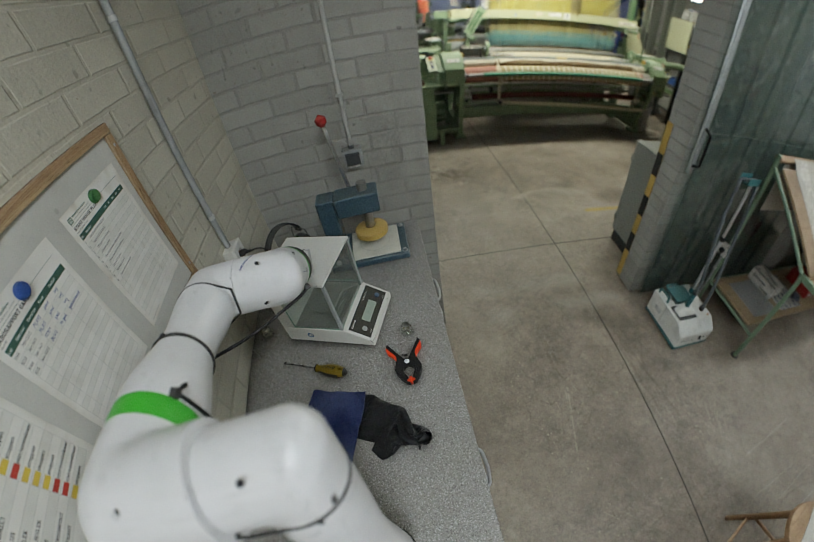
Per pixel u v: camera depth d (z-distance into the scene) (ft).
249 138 3.486
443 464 2.892
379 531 1.247
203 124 2.775
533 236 9.120
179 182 2.403
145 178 1.933
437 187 10.667
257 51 2.701
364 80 3.347
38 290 1.036
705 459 5.641
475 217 9.647
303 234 4.156
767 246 7.638
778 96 4.039
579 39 11.316
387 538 1.331
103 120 1.423
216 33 2.379
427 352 3.521
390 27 2.904
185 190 2.504
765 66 3.591
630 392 6.485
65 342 1.191
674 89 13.438
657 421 6.122
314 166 4.077
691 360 6.846
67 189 1.190
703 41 3.592
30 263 0.987
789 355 6.836
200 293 1.571
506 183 10.735
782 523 4.791
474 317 7.584
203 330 1.451
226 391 2.893
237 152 3.571
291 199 4.362
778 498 5.060
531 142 12.684
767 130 4.641
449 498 2.732
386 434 2.980
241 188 3.741
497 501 5.470
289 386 3.334
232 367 3.090
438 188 10.628
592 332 7.302
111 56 1.372
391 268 4.224
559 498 5.453
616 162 11.846
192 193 2.623
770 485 5.220
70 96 1.124
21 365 0.919
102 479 0.703
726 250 6.259
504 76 10.688
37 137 0.967
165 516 0.710
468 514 2.657
